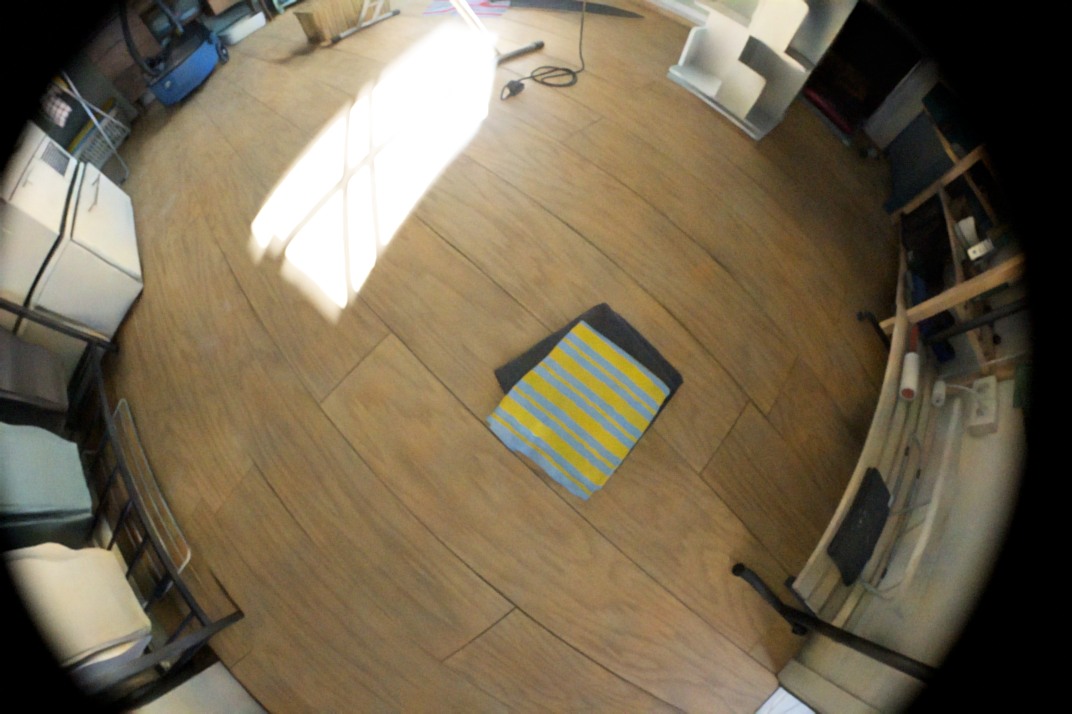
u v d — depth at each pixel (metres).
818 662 0.354
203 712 0.267
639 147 0.726
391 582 0.518
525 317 0.622
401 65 0.836
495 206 0.677
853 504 0.359
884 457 0.382
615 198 0.684
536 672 0.473
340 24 0.936
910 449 0.384
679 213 0.679
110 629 0.188
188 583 0.487
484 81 0.794
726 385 0.591
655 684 0.452
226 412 0.585
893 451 0.383
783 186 0.721
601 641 0.487
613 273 0.642
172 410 0.584
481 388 0.595
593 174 0.700
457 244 0.657
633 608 0.502
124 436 0.565
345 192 0.697
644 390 0.555
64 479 0.278
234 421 0.581
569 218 0.670
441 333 0.617
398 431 0.579
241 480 0.556
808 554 0.500
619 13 0.968
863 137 0.892
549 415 0.556
